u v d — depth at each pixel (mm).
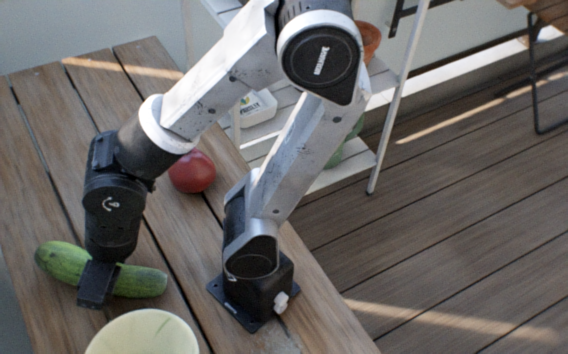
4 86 950
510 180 1879
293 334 691
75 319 688
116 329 617
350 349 683
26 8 1098
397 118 2048
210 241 772
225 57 433
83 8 1158
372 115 1953
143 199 525
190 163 780
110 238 585
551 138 2023
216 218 813
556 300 1591
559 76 2260
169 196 819
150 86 974
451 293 1584
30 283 716
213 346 676
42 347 664
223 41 450
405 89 2001
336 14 385
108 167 511
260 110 1322
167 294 716
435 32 1857
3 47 1129
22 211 787
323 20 378
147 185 538
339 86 420
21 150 860
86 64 1001
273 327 695
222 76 436
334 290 734
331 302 722
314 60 399
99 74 986
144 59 1021
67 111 921
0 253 1071
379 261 1638
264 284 637
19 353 831
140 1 1213
